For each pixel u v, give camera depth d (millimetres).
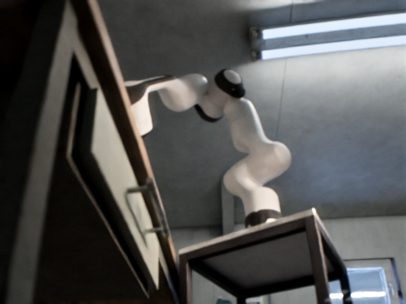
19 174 272
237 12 1634
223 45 1827
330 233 3288
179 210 3499
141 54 1944
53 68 317
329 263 1012
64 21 347
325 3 1512
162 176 3029
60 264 655
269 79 1994
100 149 423
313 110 2159
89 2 370
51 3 363
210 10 1645
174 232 3826
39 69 318
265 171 1099
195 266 1058
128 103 536
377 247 3091
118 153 506
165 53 1922
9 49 433
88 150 393
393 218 3125
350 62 1787
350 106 2074
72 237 556
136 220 599
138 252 622
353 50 1716
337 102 2064
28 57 332
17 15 387
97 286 747
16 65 457
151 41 1857
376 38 1625
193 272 3608
